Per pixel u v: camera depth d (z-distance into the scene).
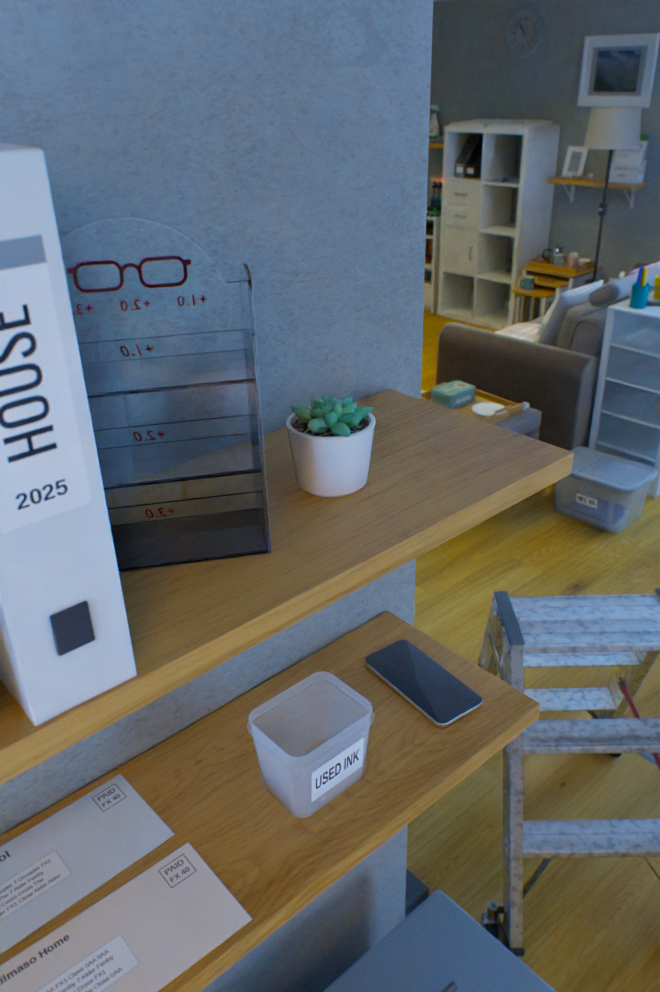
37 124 0.627
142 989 0.694
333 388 0.937
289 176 0.796
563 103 5.783
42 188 0.393
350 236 0.874
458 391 3.892
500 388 4.286
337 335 0.912
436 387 3.948
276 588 0.628
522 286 5.971
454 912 1.298
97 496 0.474
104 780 0.901
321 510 0.734
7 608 0.462
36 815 0.862
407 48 0.837
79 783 0.891
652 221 5.583
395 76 0.839
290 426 0.740
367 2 0.785
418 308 0.985
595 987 1.891
